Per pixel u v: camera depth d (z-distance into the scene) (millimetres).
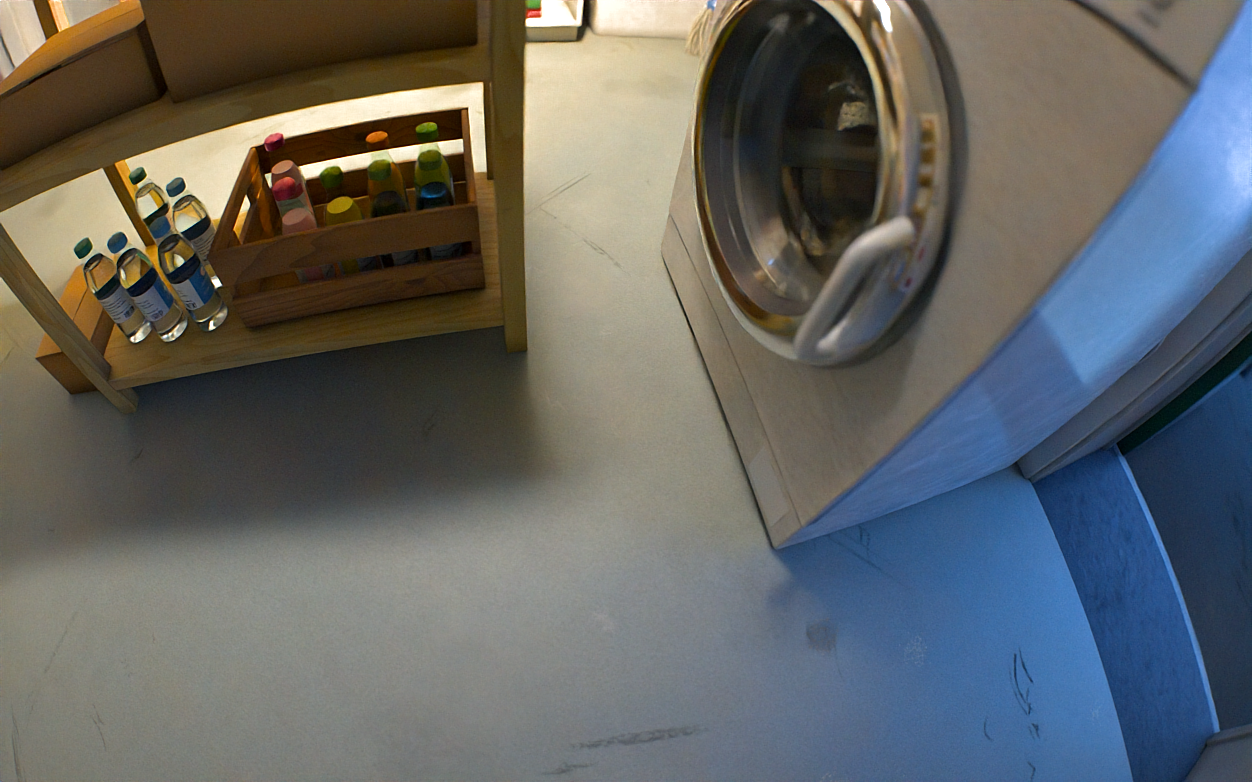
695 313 905
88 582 526
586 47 1606
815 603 706
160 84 396
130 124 373
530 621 650
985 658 668
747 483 801
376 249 675
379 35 432
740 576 719
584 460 789
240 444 713
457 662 605
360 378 811
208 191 1030
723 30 540
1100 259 263
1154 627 699
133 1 392
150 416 703
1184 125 162
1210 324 461
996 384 403
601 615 667
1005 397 448
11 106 281
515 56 467
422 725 552
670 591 696
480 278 783
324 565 642
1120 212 221
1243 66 123
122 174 648
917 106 315
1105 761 549
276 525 657
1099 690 630
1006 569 759
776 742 591
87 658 463
